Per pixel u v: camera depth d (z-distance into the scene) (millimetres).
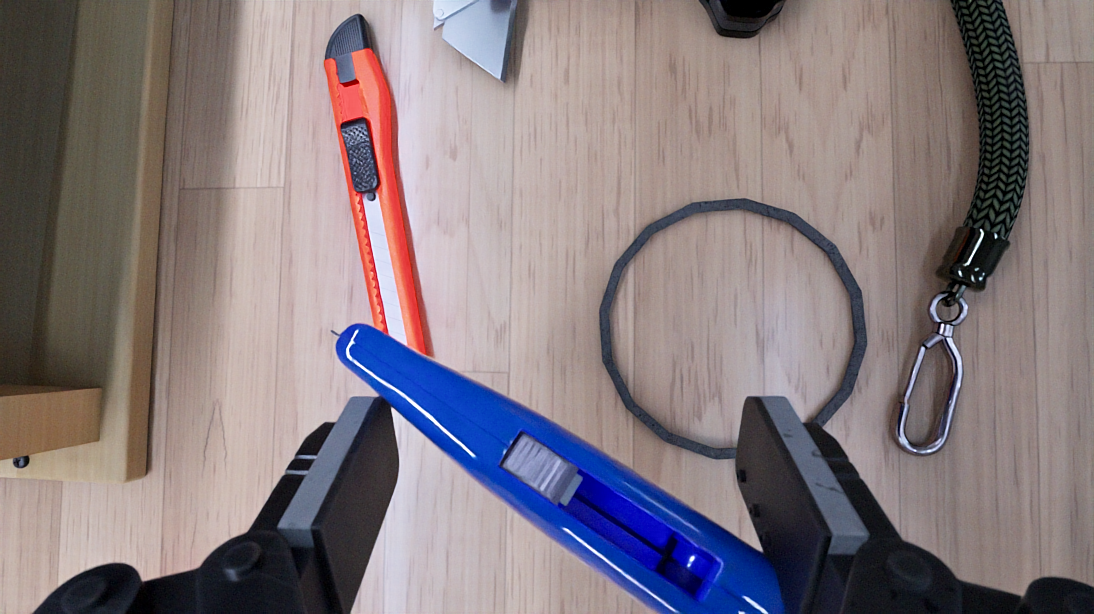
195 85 217
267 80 214
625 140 198
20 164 210
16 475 202
